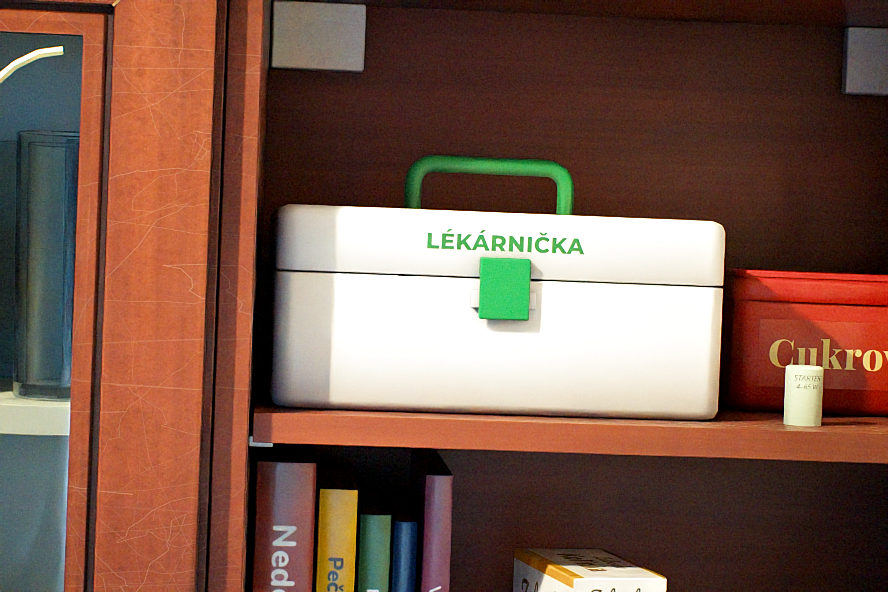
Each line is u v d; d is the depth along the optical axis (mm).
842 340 1374
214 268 1207
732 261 1515
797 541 1523
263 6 1206
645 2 1408
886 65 1505
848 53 1503
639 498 1515
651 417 1280
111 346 1185
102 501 1187
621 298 1274
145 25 1182
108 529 1188
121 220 1184
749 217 1515
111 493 1187
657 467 1516
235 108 1206
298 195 1495
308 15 1479
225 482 1210
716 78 1511
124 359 1186
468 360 1266
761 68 1513
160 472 1189
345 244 1258
